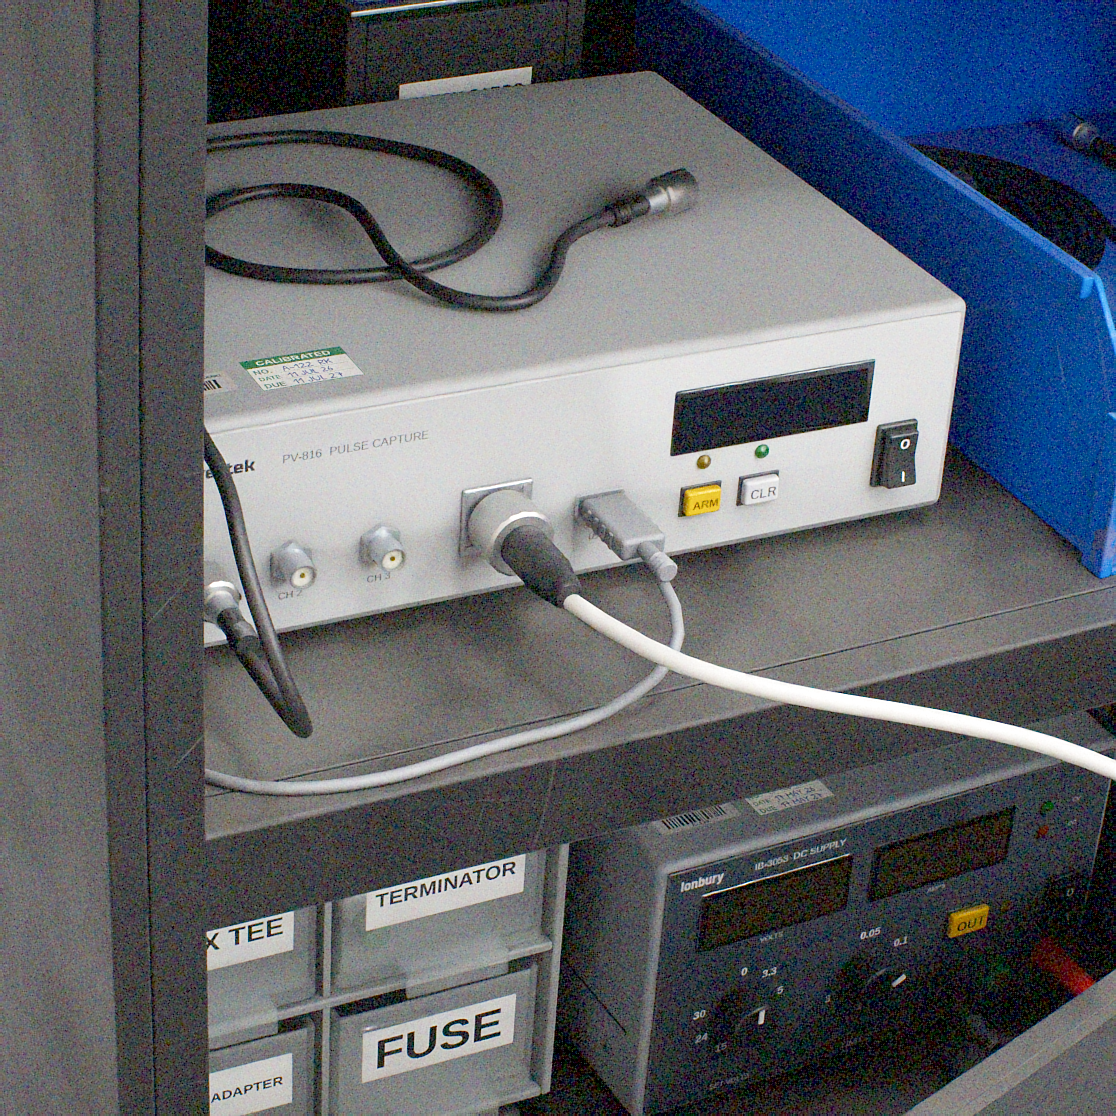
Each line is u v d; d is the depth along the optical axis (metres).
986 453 1.045
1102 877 1.225
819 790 1.095
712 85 1.179
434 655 0.917
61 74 0.717
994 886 1.144
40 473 0.801
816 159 1.115
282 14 1.162
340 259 0.959
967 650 0.940
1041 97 1.350
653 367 0.916
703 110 1.100
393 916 1.013
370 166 1.031
